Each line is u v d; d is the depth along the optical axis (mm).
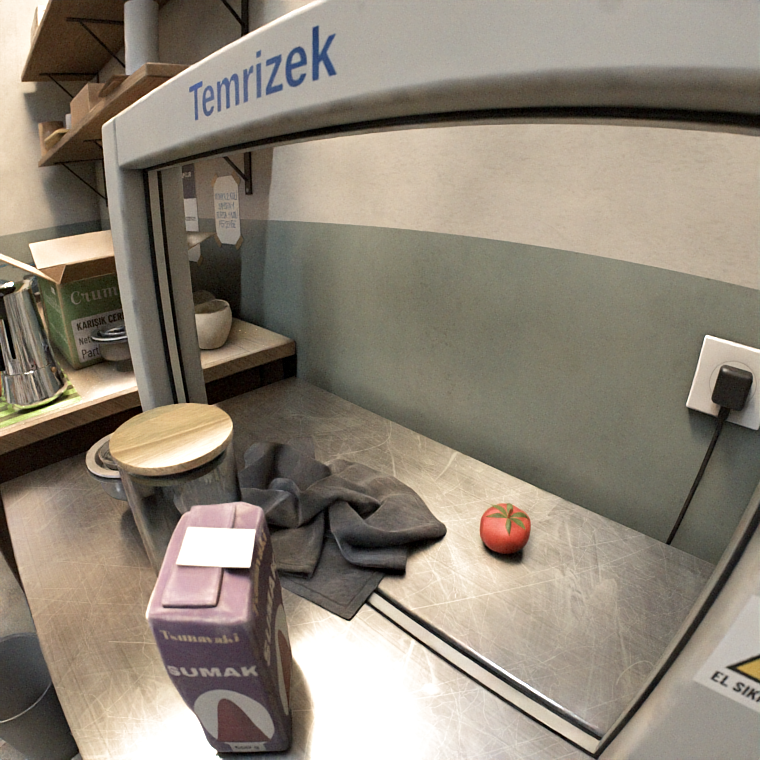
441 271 629
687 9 97
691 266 397
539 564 446
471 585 425
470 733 284
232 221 979
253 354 862
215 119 291
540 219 502
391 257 686
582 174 448
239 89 262
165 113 345
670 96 121
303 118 235
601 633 359
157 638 202
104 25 994
